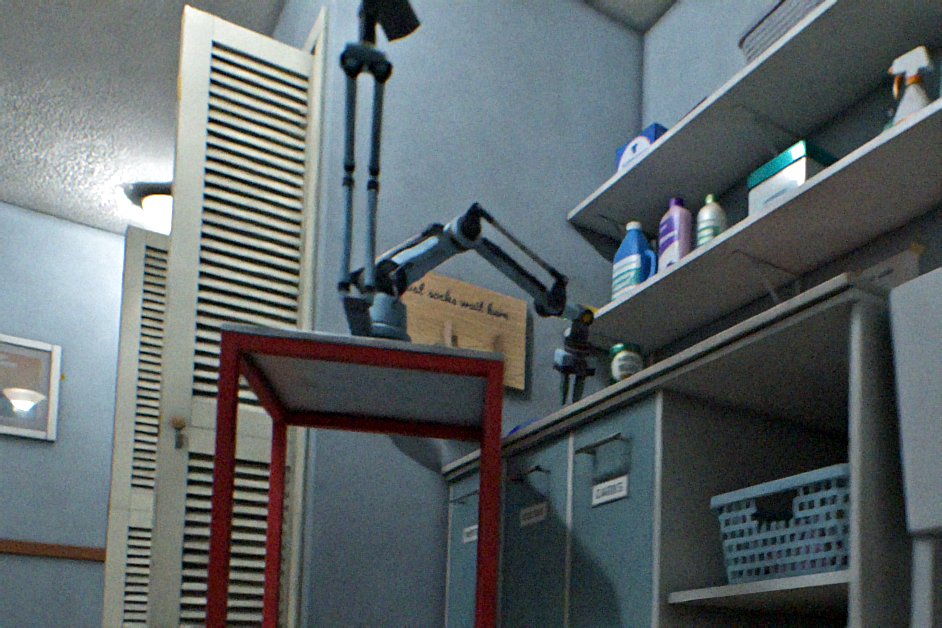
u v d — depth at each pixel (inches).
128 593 127.01
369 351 62.80
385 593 89.79
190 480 86.90
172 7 110.16
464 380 69.44
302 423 78.29
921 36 74.44
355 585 87.99
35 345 157.28
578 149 106.46
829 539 54.10
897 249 78.03
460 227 76.44
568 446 74.44
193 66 86.82
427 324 93.14
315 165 90.20
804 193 72.84
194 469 85.91
